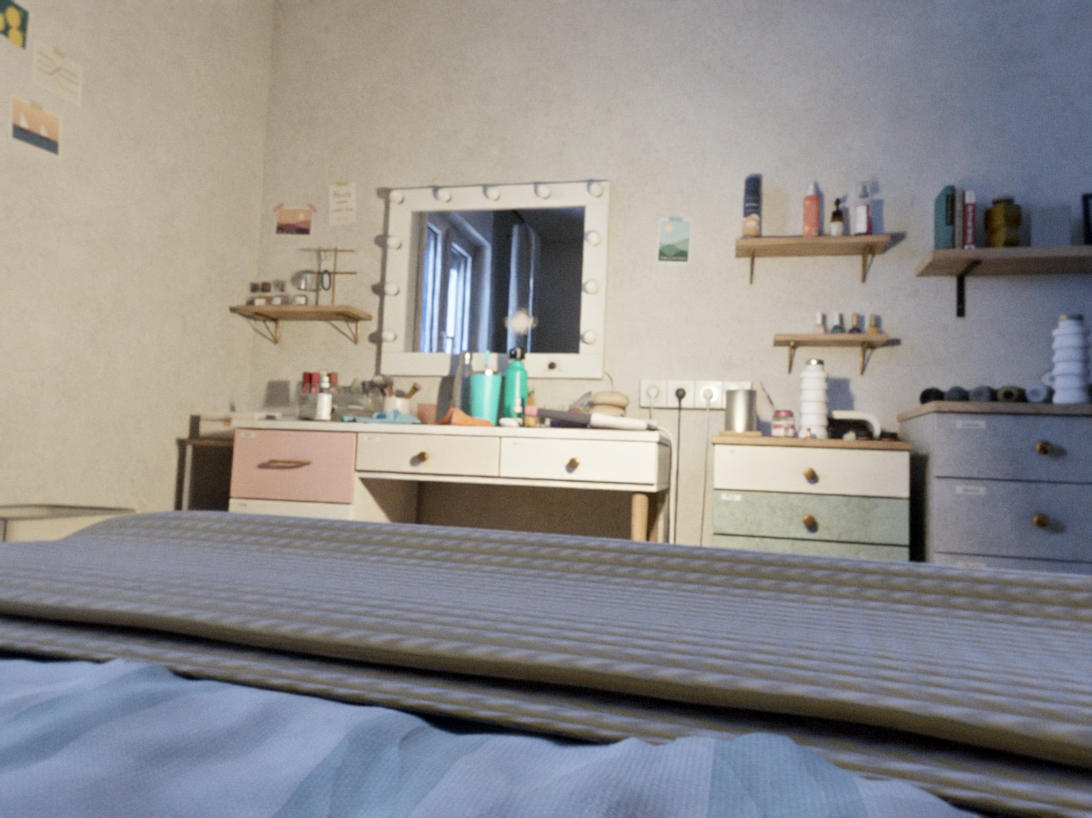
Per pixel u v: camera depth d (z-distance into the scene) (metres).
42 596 0.406
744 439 2.053
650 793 0.229
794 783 0.239
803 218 2.430
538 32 2.761
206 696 0.301
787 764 0.250
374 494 2.366
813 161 2.517
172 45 2.483
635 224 2.627
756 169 2.555
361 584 0.474
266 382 2.881
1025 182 2.377
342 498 2.236
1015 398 2.018
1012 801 0.236
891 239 2.446
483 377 2.419
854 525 1.988
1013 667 0.321
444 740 0.274
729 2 2.621
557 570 0.544
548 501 2.614
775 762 0.251
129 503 2.343
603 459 2.081
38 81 2.021
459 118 2.800
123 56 2.291
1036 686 0.291
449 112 2.811
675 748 0.264
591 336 2.524
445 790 0.223
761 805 0.227
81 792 0.218
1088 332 1.923
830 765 0.253
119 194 2.281
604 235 2.601
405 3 2.885
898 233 2.443
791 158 2.533
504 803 0.214
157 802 0.226
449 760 0.243
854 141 2.495
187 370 2.571
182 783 0.238
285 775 0.240
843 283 2.466
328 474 2.252
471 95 2.798
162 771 0.243
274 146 2.956
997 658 0.345
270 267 2.918
